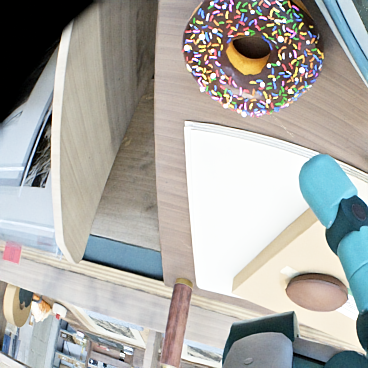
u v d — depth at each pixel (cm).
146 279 71.2
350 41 11.2
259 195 33.4
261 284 48.0
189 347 109.5
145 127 83.4
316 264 39.4
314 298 41.2
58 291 63.7
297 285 41.4
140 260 75.2
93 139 34.0
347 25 11.0
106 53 26.6
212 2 11.3
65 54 17.7
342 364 5.7
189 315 72.9
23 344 329.8
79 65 21.5
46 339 440.1
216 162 29.5
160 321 70.5
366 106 20.2
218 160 29.2
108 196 75.3
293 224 36.4
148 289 70.8
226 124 25.5
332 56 16.9
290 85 16.5
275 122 24.5
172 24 15.5
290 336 7.1
